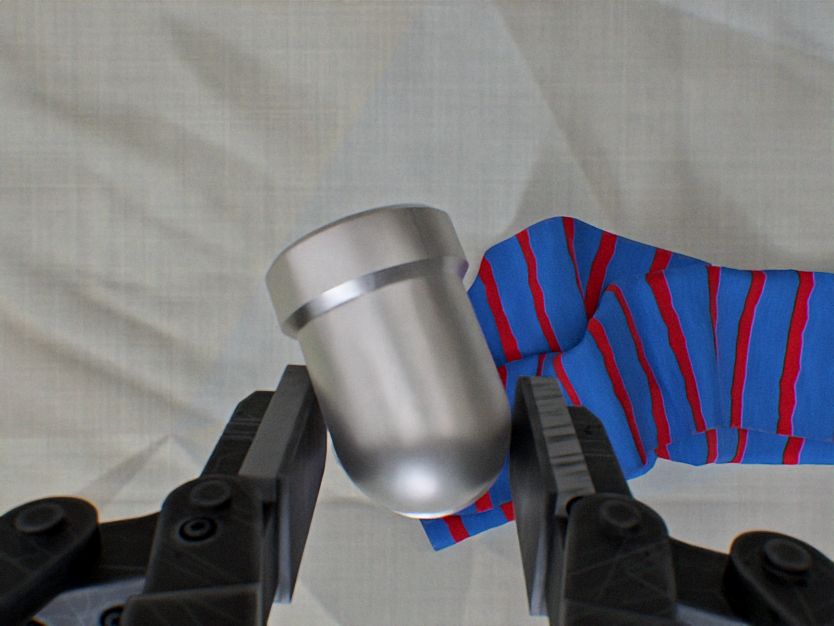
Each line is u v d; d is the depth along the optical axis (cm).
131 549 8.8
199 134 30.0
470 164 30.0
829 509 30.2
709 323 27.6
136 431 30.3
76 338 30.2
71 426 30.3
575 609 6.9
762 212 30.0
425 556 30.3
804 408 29.8
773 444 29.8
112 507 30.4
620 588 7.9
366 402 10.4
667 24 29.8
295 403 11.5
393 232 10.7
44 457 30.3
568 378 26.6
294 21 29.9
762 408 29.7
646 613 7.6
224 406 30.2
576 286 28.2
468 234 30.1
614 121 29.9
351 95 30.0
